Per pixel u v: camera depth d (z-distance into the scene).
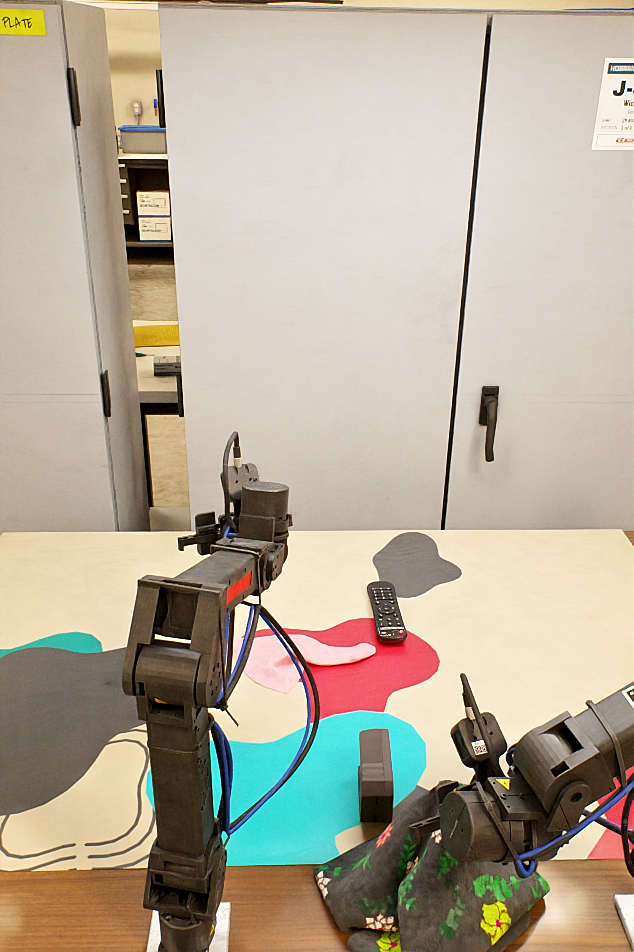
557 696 1.391
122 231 2.134
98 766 1.241
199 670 0.814
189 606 0.849
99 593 1.629
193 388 1.896
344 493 2.028
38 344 1.839
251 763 1.250
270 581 1.089
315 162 1.695
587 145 1.701
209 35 1.590
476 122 1.674
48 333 1.829
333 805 1.184
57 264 1.765
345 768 1.244
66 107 1.635
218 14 1.575
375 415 1.942
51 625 1.538
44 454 1.954
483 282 1.815
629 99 1.665
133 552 1.762
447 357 1.886
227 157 1.685
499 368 1.902
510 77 1.640
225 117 1.652
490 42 1.613
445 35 1.604
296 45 1.602
